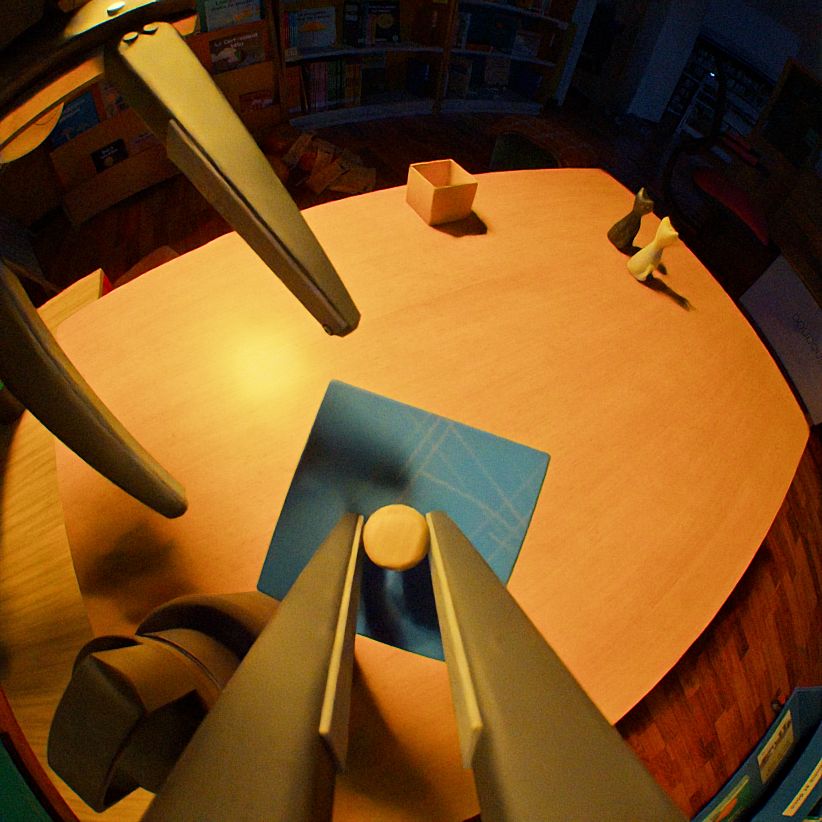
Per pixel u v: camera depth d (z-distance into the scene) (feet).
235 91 3.701
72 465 0.955
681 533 1.070
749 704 1.878
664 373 1.362
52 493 1.117
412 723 0.780
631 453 1.185
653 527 1.075
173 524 0.942
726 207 2.736
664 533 1.067
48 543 1.022
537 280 1.486
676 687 2.103
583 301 1.469
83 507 0.906
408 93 5.510
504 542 0.327
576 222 1.742
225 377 1.159
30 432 1.205
